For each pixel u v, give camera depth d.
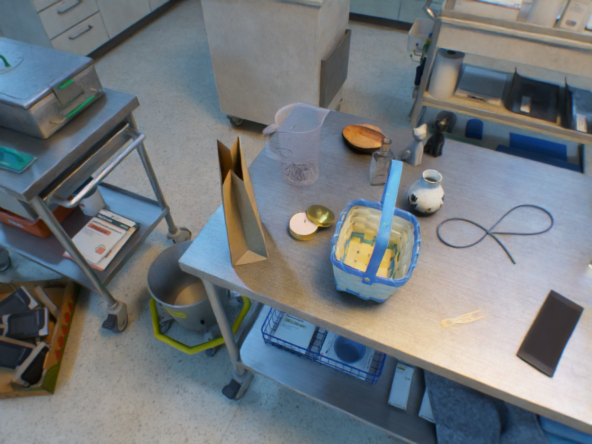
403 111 2.703
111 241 1.652
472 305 0.798
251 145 2.509
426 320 0.780
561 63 1.551
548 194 0.985
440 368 0.728
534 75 2.969
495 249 0.883
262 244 0.836
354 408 1.237
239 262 0.869
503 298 0.806
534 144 2.202
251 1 1.883
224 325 1.135
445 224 0.931
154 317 1.649
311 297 0.818
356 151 1.100
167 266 1.619
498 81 2.020
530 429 1.104
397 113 2.690
